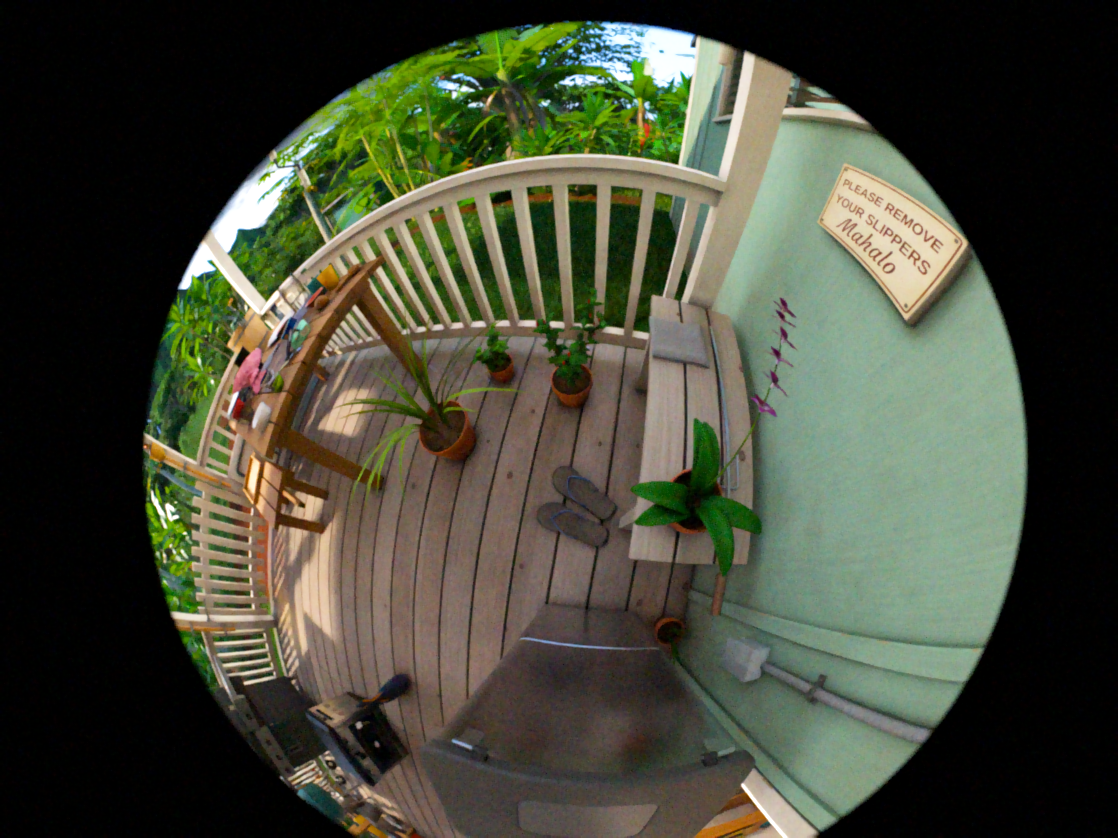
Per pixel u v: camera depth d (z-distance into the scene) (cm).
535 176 37.6
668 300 75.6
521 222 55.2
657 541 54.3
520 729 16.4
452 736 11.7
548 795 7.2
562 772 9.8
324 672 60.0
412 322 105.5
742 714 29.1
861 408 24.7
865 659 10.2
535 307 95.7
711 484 45.9
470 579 92.1
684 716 19.4
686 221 47.2
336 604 81.1
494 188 40.4
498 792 6.9
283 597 73.0
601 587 92.1
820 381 36.5
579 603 90.2
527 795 7.1
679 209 149.4
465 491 102.4
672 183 35.3
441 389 117.1
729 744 11.2
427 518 99.0
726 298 85.3
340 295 45.5
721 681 45.0
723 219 40.4
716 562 52.5
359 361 128.6
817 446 38.1
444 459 106.5
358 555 91.7
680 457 59.6
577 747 14.3
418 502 100.9
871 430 22.3
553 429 109.9
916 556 9.3
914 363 10.6
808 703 15.4
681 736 15.1
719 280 63.1
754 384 67.7
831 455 33.4
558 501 101.5
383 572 90.4
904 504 13.8
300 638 64.9
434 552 94.8
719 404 65.4
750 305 65.6
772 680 28.1
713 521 42.7
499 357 100.2
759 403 30.9
